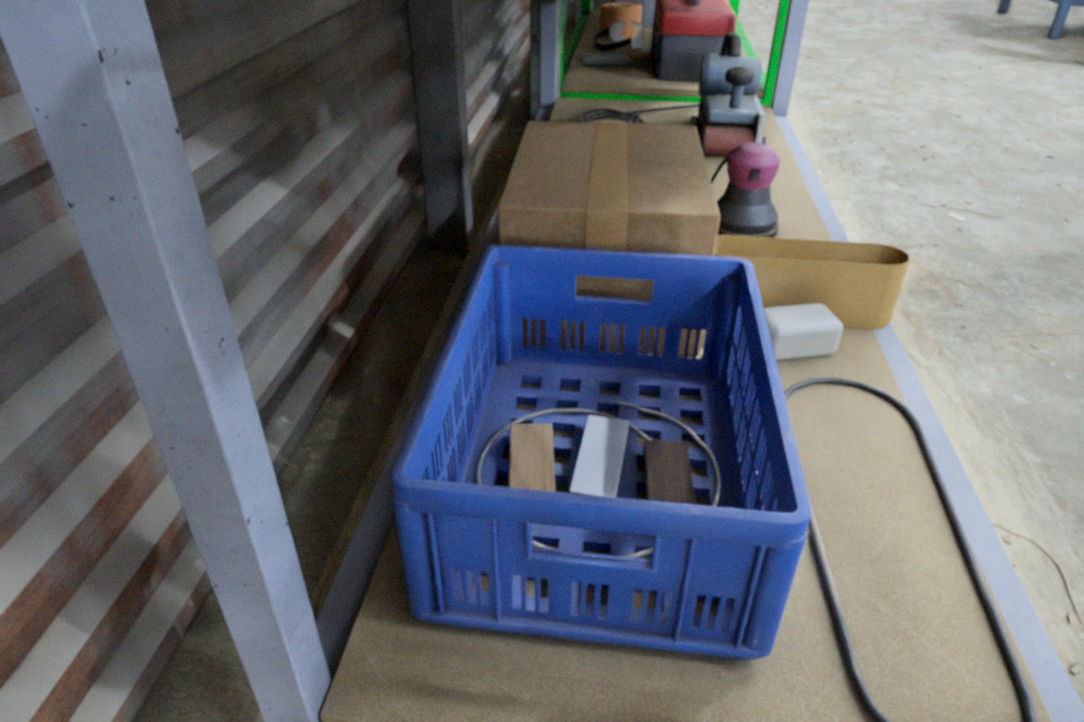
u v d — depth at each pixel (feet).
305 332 2.886
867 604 2.124
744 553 1.745
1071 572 3.022
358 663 1.970
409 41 4.155
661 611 2.059
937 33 11.882
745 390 2.440
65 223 1.680
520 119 6.793
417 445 1.875
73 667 1.725
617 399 2.852
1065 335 4.496
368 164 3.569
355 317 3.477
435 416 2.044
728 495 2.428
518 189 2.992
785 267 3.221
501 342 2.957
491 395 2.874
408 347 3.681
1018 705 1.873
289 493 2.847
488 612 2.001
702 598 2.138
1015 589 2.239
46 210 1.645
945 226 5.797
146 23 1.023
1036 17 13.013
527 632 1.991
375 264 3.856
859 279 3.207
